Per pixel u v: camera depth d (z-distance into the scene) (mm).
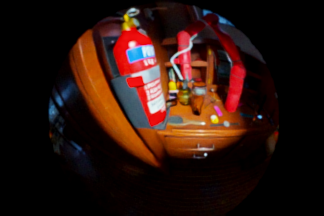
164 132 441
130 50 97
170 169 939
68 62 54
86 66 59
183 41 295
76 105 175
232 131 327
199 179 753
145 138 325
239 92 333
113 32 94
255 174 389
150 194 696
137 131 268
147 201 615
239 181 492
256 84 445
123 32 82
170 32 493
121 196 642
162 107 212
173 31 475
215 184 630
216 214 261
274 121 203
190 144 470
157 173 920
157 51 412
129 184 807
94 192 569
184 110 543
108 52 109
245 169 530
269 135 243
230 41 190
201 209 416
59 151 777
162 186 774
